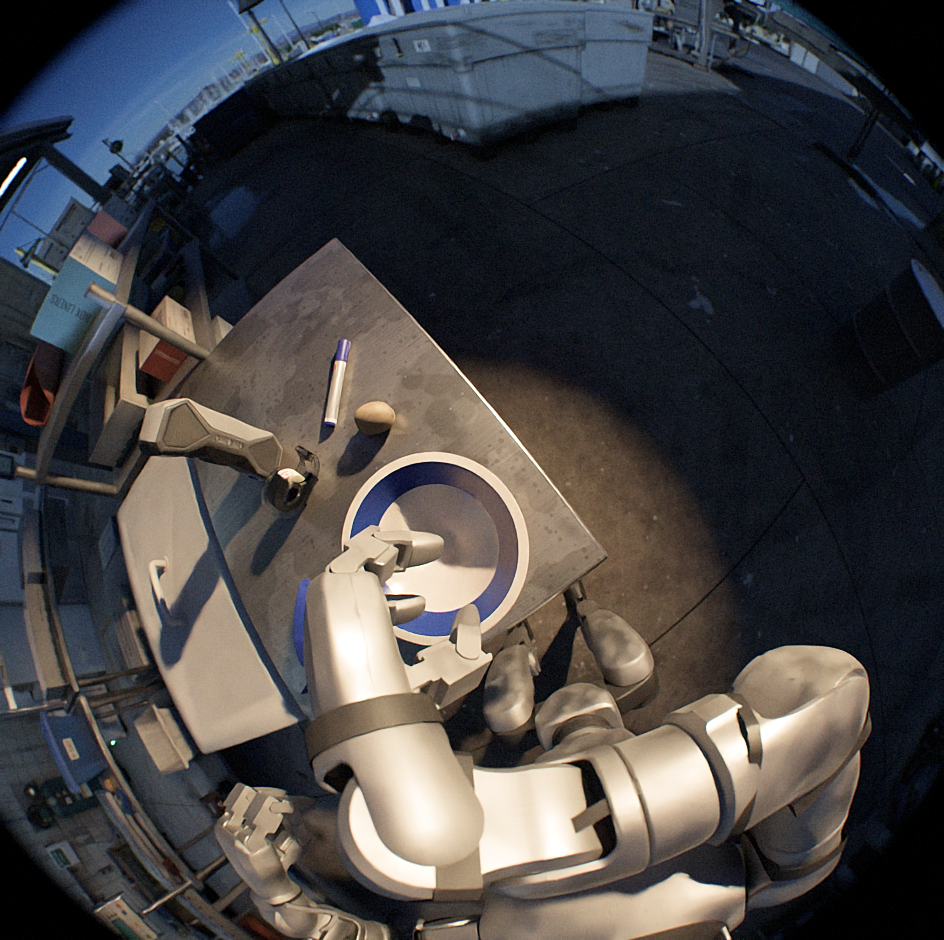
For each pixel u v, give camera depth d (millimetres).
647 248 1277
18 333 2075
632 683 410
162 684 1072
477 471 309
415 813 60
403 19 1169
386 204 1731
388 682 110
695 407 1108
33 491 1712
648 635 999
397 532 210
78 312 331
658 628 995
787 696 69
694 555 1014
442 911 771
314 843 1033
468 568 338
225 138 2862
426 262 1529
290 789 1144
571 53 894
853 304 898
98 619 1819
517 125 1425
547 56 912
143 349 569
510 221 1477
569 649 1058
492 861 50
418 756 81
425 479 338
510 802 72
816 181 1021
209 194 2944
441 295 1461
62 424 386
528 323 1333
